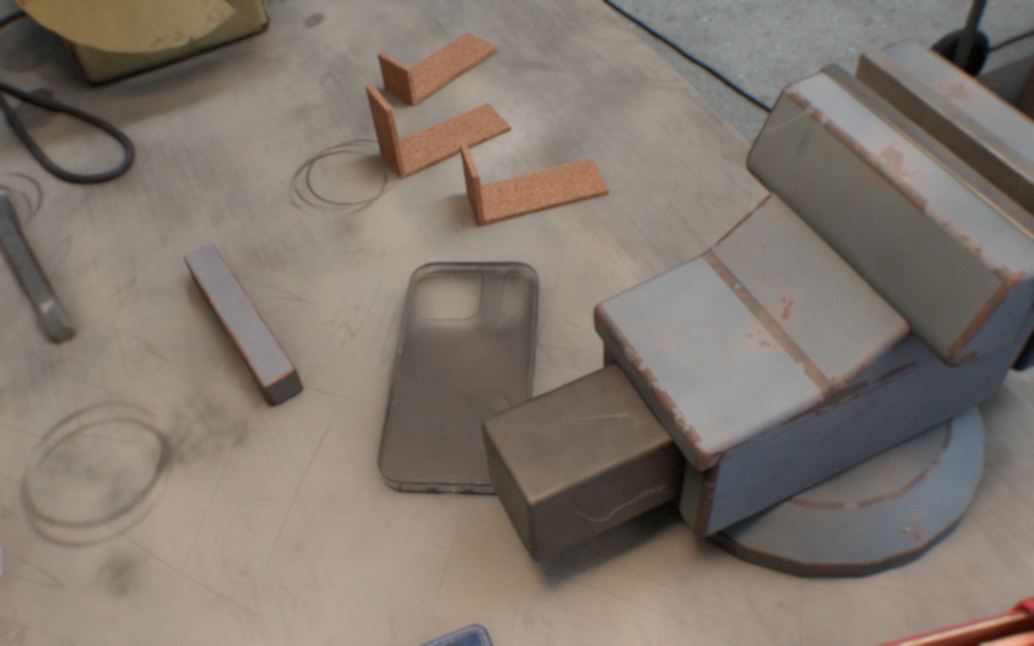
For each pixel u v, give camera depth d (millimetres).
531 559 439
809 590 416
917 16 2136
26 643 436
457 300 545
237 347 518
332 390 512
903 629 402
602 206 583
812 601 413
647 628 413
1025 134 350
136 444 502
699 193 582
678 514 445
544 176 599
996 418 462
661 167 600
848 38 2110
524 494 362
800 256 377
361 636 423
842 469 414
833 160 364
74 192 641
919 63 382
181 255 591
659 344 379
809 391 354
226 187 629
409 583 437
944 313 329
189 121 679
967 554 420
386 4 752
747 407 355
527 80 671
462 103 662
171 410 514
